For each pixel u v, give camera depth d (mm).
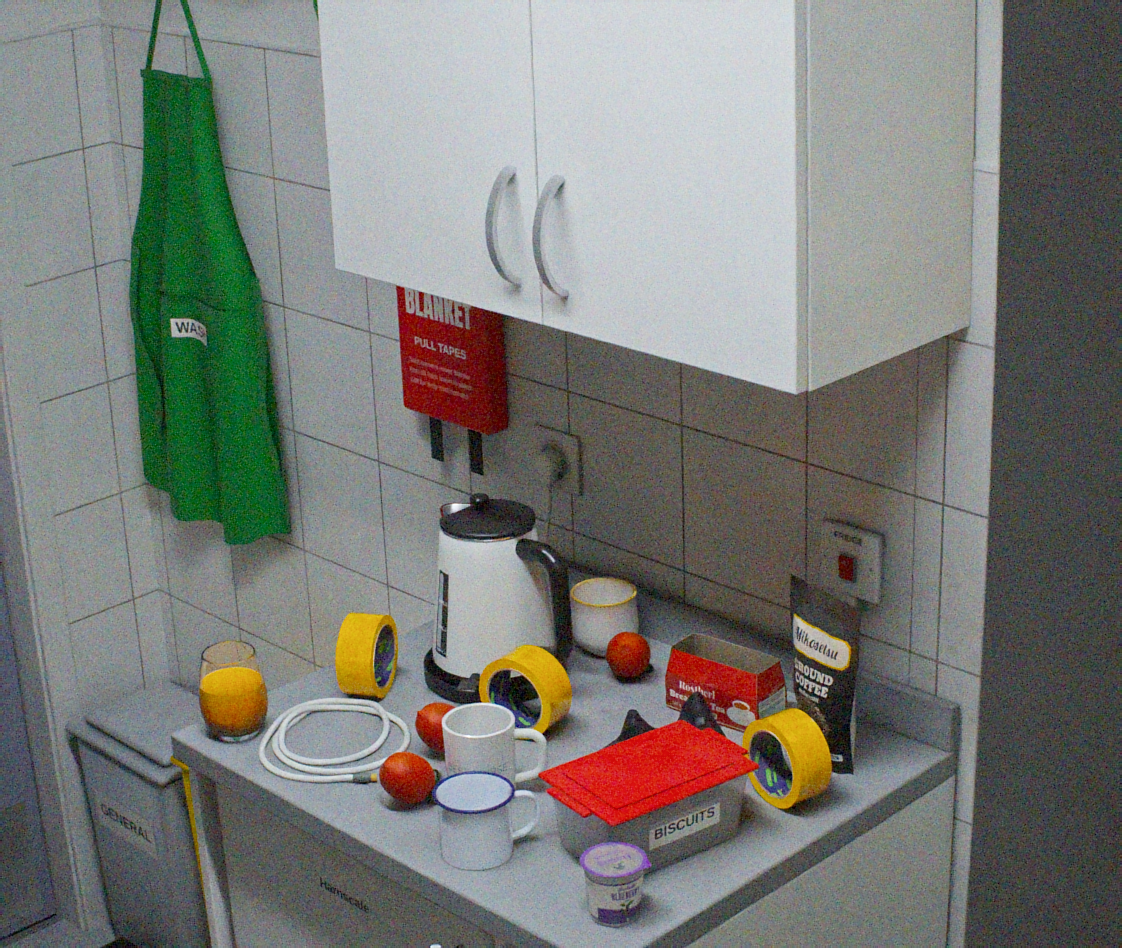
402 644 2851
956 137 2245
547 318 2386
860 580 2548
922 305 2272
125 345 3593
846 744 2478
